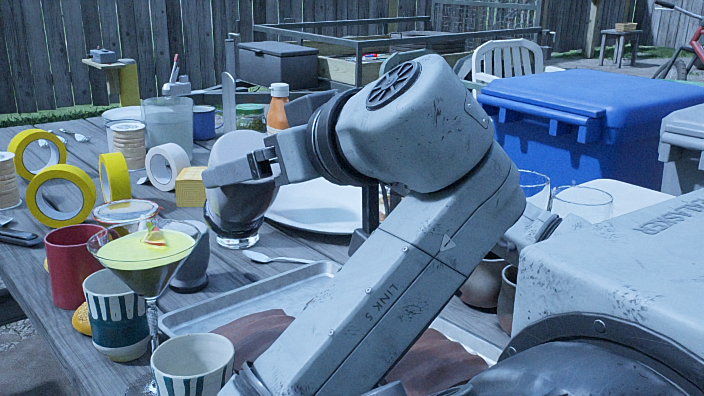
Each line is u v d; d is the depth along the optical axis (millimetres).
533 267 233
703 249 236
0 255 1098
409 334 414
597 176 1784
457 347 802
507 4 5504
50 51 5229
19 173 1412
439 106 385
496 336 879
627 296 205
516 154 1998
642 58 9147
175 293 979
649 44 10108
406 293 408
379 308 402
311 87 4494
